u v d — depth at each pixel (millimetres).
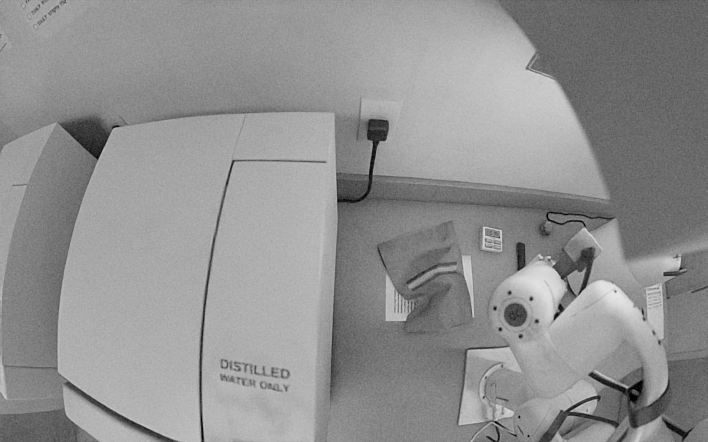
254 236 251
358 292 621
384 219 697
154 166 276
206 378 193
